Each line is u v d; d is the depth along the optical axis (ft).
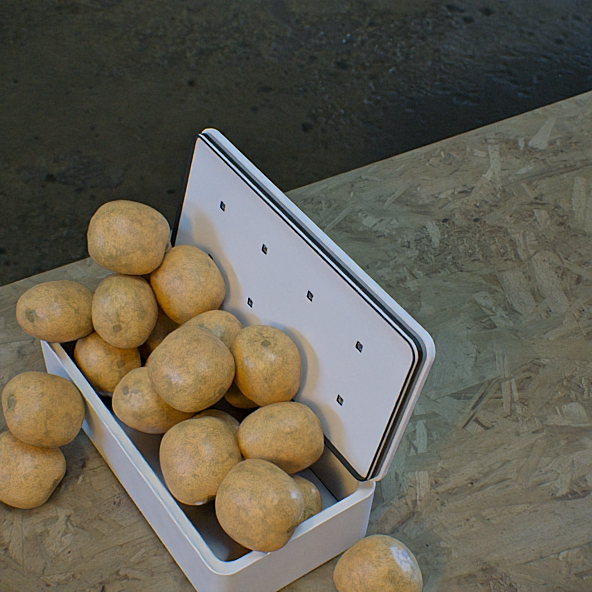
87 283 2.730
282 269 2.162
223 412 2.257
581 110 3.338
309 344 2.145
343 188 3.030
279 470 1.994
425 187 3.049
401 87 8.214
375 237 2.895
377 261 2.831
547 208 3.009
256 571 2.023
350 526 2.144
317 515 2.078
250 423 2.084
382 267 2.816
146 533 2.237
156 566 2.185
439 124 7.918
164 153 7.535
